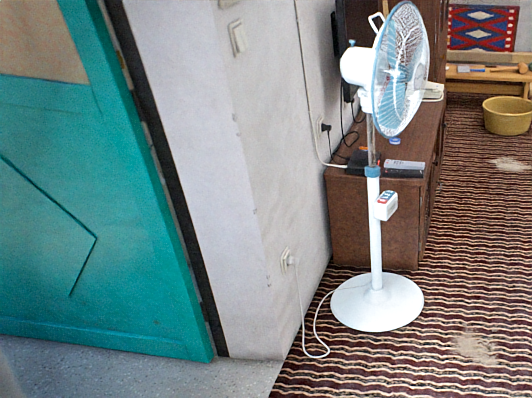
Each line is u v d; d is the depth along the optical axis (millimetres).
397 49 3205
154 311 1990
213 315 1990
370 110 1842
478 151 3722
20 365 2092
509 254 2722
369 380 2035
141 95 1501
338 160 2428
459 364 2108
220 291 1913
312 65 2143
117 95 1463
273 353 2083
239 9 1495
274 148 1805
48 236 1849
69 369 2075
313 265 2377
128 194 1682
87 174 1666
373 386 2012
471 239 2827
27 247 1900
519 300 2431
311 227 2295
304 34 2027
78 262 1898
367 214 2427
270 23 1707
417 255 2538
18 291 2062
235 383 2019
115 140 1551
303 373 2059
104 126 1550
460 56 4727
